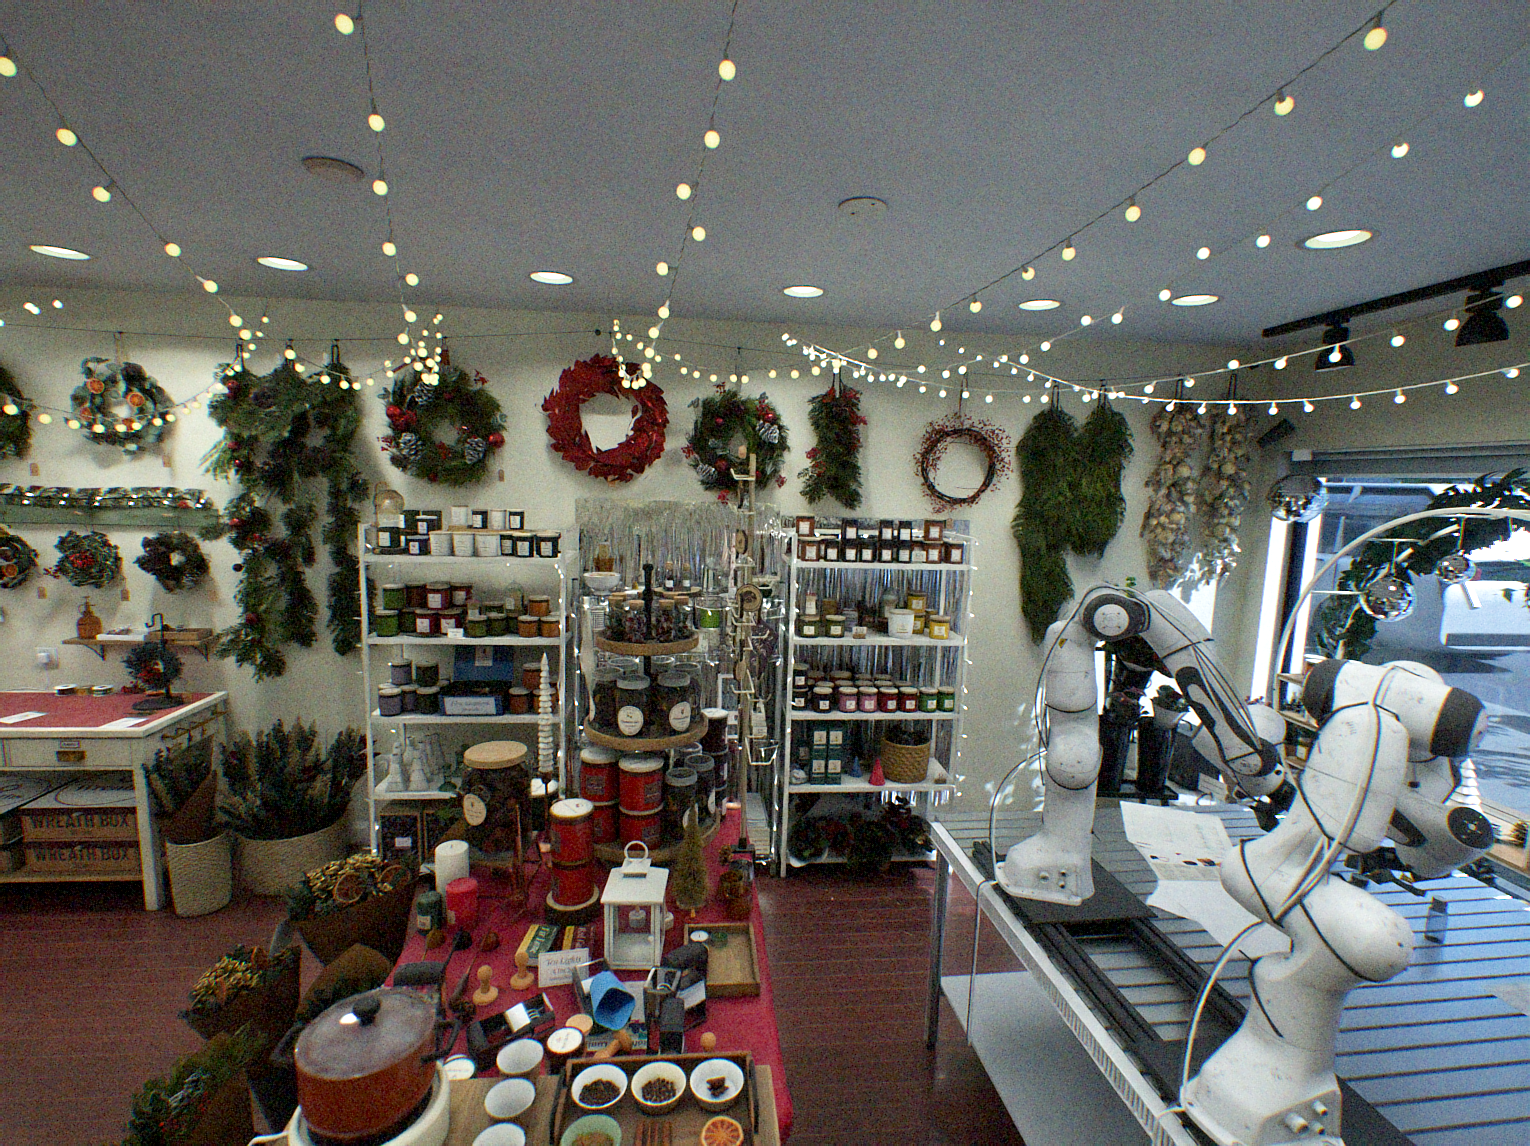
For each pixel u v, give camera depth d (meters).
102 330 3.063
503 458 3.288
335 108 1.457
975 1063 2.245
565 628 3.109
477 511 3.034
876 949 2.786
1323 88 1.280
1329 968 1.015
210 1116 1.431
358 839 3.445
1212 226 1.959
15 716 2.875
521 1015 1.302
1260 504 3.627
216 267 2.650
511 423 3.271
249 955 1.878
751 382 3.347
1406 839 1.323
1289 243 2.070
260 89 1.390
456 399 3.111
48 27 1.205
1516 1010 1.426
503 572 3.356
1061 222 1.966
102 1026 2.281
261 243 2.352
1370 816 1.025
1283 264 2.259
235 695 3.316
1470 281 2.296
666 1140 0.965
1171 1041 1.261
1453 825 1.259
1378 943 0.966
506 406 3.259
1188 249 2.150
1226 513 3.511
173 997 2.417
